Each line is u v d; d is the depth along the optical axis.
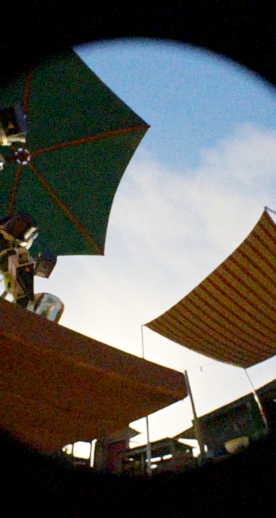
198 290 1.800
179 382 0.248
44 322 0.197
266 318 1.789
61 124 1.221
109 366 0.205
